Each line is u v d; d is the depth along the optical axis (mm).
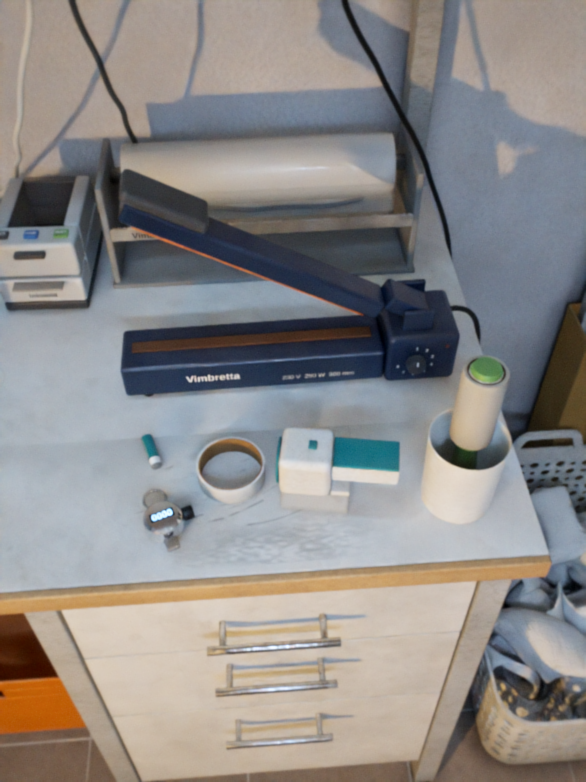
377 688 1210
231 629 1031
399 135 1325
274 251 955
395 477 883
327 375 1066
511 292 1635
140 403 1065
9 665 1537
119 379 1095
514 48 1254
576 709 1577
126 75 1243
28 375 1103
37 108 1273
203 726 1276
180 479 979
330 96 1292
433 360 1051
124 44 1207
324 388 1079
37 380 1096
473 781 1581
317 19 1200
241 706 1230
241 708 1232
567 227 1522
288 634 1053
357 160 1155
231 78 1258
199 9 1177
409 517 938
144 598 889
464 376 795
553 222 1511
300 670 1142
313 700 1228
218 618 1006
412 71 1208
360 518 938
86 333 1159
